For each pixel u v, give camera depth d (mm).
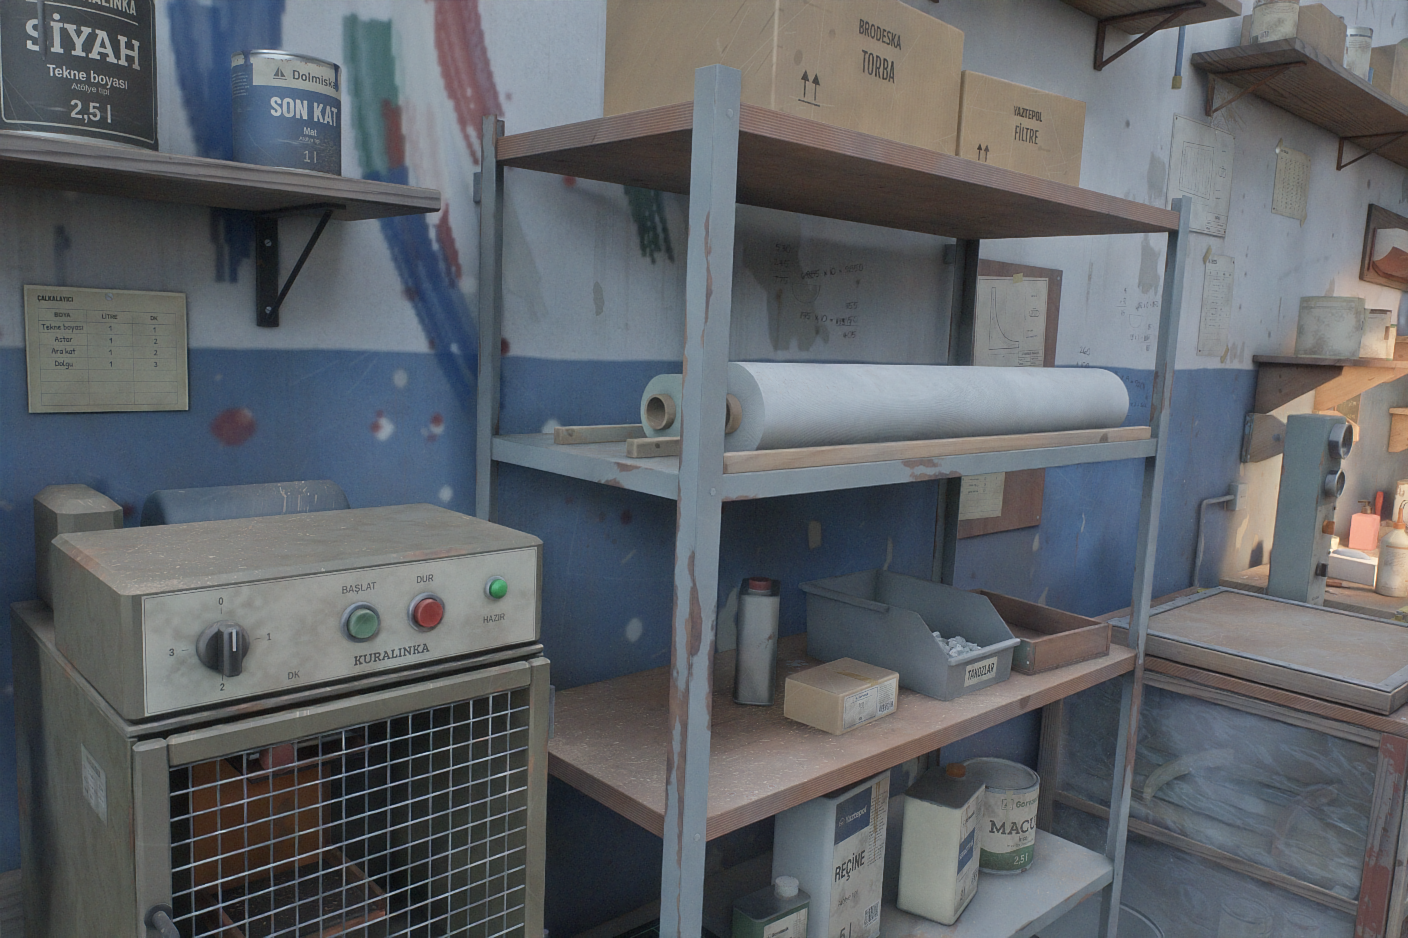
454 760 1139
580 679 1691
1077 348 2641
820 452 1284
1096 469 2791
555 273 1561
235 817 1061
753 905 1502
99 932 866
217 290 1243
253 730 813
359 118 1332
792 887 1521
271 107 1092
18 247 1104
